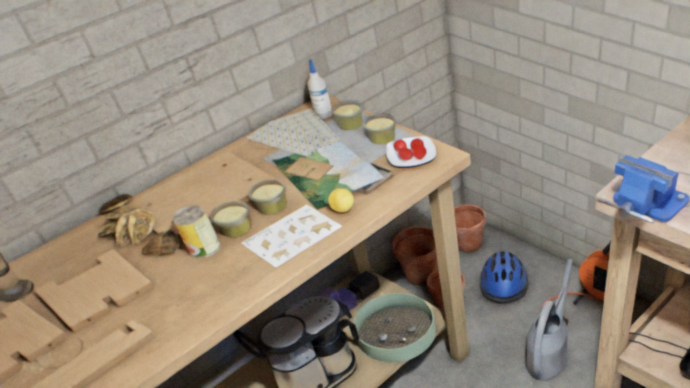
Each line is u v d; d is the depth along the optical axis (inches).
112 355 57.42
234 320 61.15
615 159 95.61
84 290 62.79
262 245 67.39
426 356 102.90
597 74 88.60
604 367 91.39
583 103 92.94
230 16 73.24
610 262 77.78
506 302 109.98
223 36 73.68
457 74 104.29
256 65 78.38
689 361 87.66
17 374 57.29
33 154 64.52
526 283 110.58
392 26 91.40
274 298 63.74
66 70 63.36
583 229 108.56
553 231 113.33
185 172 76.10
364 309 97.30
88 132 67.46
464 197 122.53
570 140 98.55
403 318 98.31
